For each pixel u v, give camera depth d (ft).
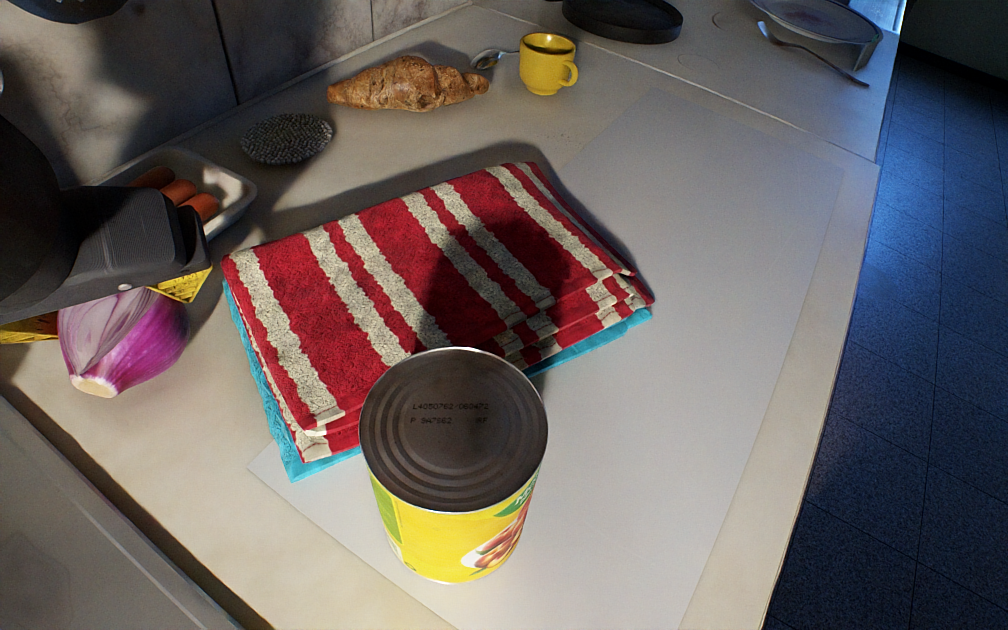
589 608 0.901
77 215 0.704
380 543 0.931
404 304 1.160
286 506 0.954
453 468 0.693
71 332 0.930
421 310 1.156
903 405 5.044
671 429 1.155
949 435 4.866
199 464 0.979
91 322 0.965
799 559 3.952
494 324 1.155
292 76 1.888
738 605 0.932
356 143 1.695
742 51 2.604
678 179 1.760
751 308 1.418
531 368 1.182
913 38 11.641
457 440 0.719
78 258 0.695
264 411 1.071
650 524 1.013
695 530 1.013
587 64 2.251
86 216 0.709
